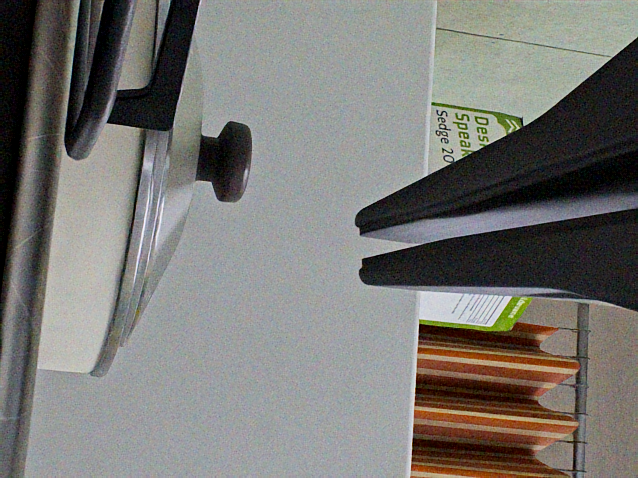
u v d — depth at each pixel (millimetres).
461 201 154
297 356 967
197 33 991
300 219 986
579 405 2568
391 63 1026
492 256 150
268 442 951
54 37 193
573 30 1191
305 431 959
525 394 2635
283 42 1006
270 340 964
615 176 148
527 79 1330
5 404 184
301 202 988
